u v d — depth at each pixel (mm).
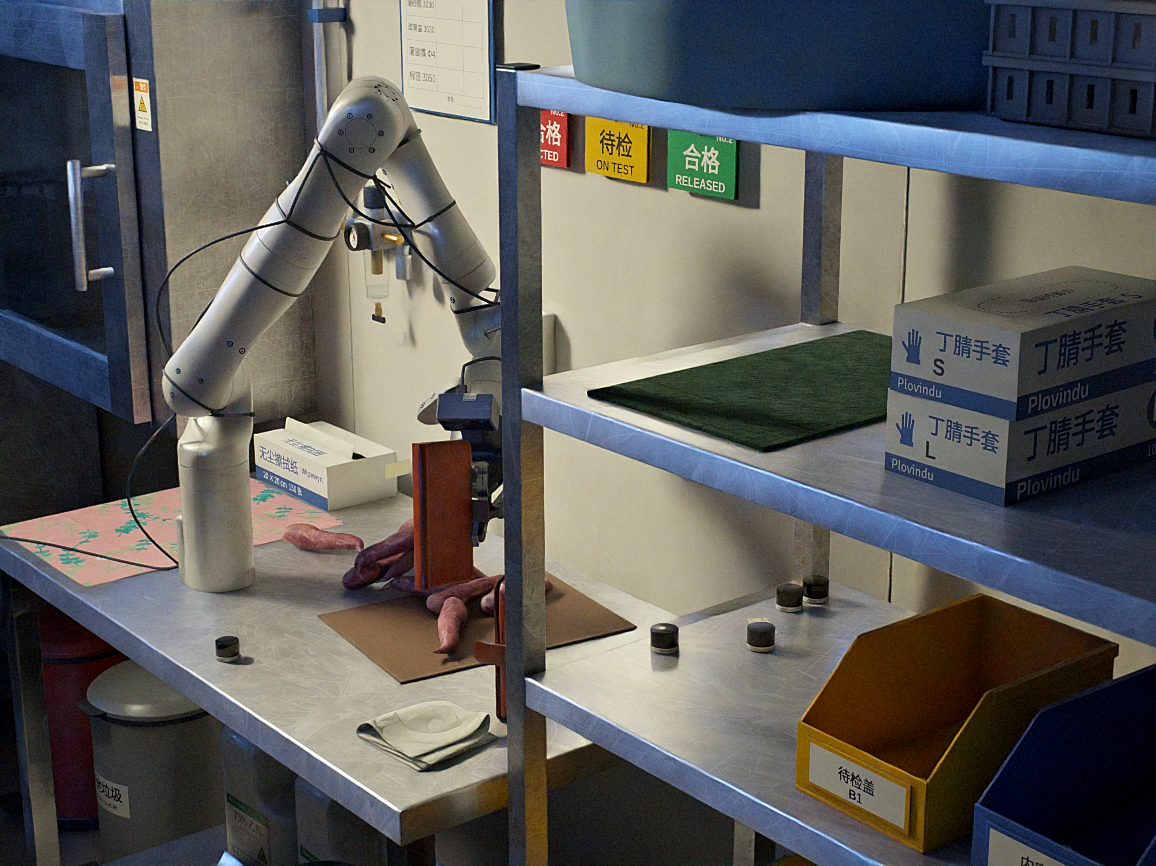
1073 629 1722
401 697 2243
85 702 3290
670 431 1703
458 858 3086
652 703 1869
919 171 2063
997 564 1412
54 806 2915
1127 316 1548
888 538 1495
